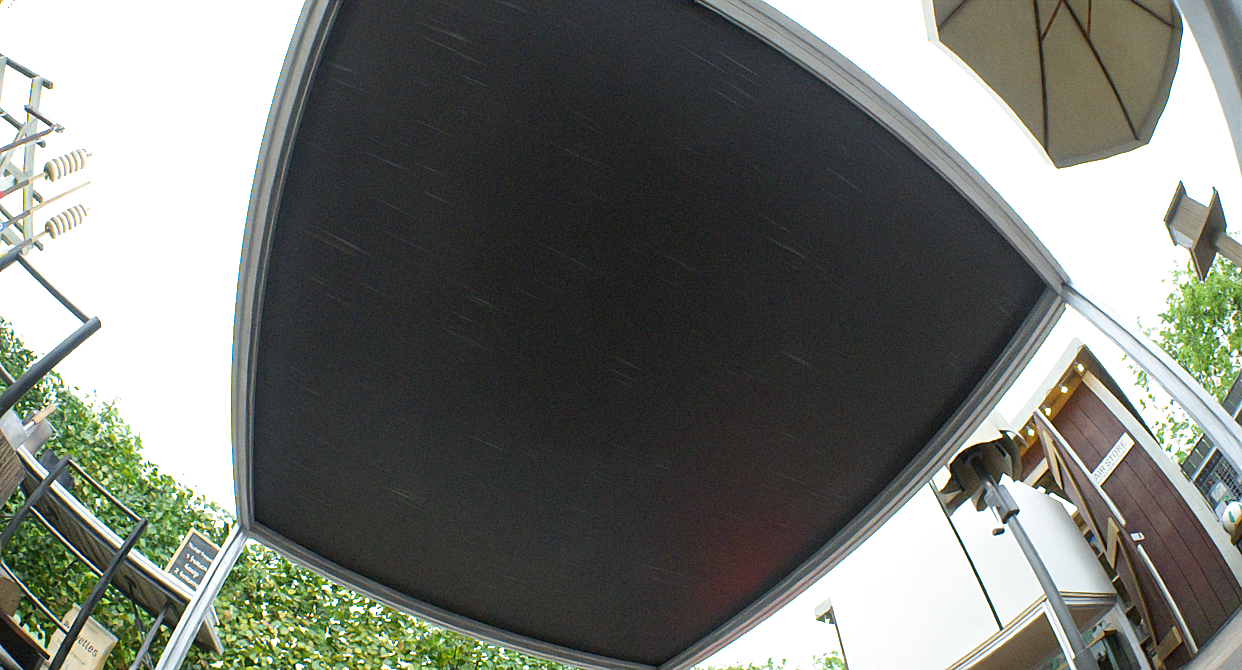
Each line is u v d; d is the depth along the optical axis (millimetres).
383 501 953
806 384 782
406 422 849
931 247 668
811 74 575
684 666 1191
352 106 612
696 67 583
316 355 796
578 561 1004
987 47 1605
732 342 752
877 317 724
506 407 821
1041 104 1699
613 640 1177
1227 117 55
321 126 624
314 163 648
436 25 565
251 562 2203
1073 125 1667
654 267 704
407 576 1083
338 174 656
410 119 621
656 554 984
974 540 1679
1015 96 1652
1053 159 1736
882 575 2096
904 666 1635
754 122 609
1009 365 714
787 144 619
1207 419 289
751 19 516
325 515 999
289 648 1923
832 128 604
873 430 824
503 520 952
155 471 2475
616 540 965
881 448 844
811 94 587
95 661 942
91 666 905
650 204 665
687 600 1071
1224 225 737
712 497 901
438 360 786
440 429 851
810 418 813
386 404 833
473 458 877
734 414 811
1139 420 2703
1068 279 631
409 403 829
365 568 1087
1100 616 1405
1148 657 1583
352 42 572
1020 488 1934
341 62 584
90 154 810
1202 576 947
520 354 774
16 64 1791
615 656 1227
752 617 1047
